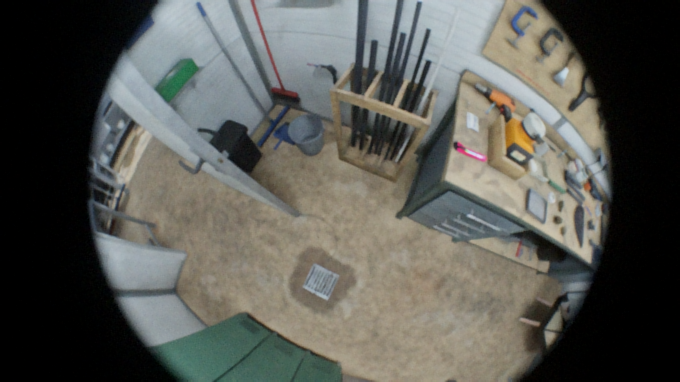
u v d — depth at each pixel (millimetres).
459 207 755
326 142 1696
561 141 623
